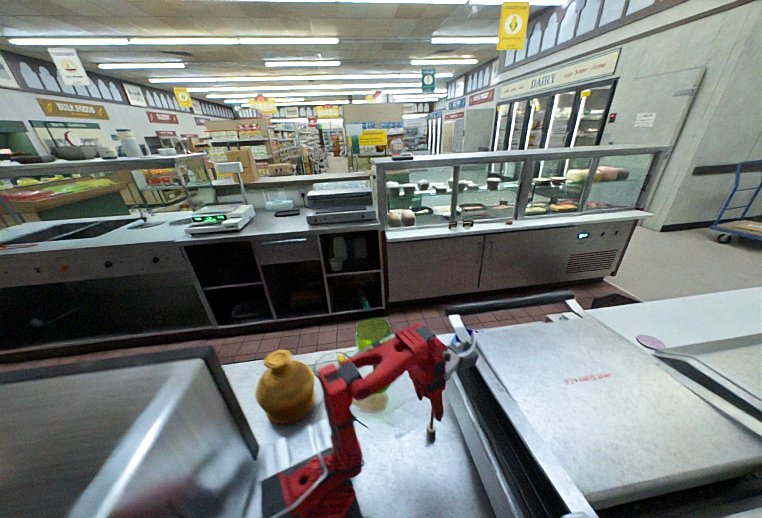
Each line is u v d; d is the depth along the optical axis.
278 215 2.197
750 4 2.901
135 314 2.357
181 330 2.144
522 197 2.165
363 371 0.737
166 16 5.287
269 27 6.018
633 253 3.390
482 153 2.164
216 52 7.577
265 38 6.514
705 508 0.364
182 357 0.396
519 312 2.400
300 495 0.390
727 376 0.506
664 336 0.812
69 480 0.254
